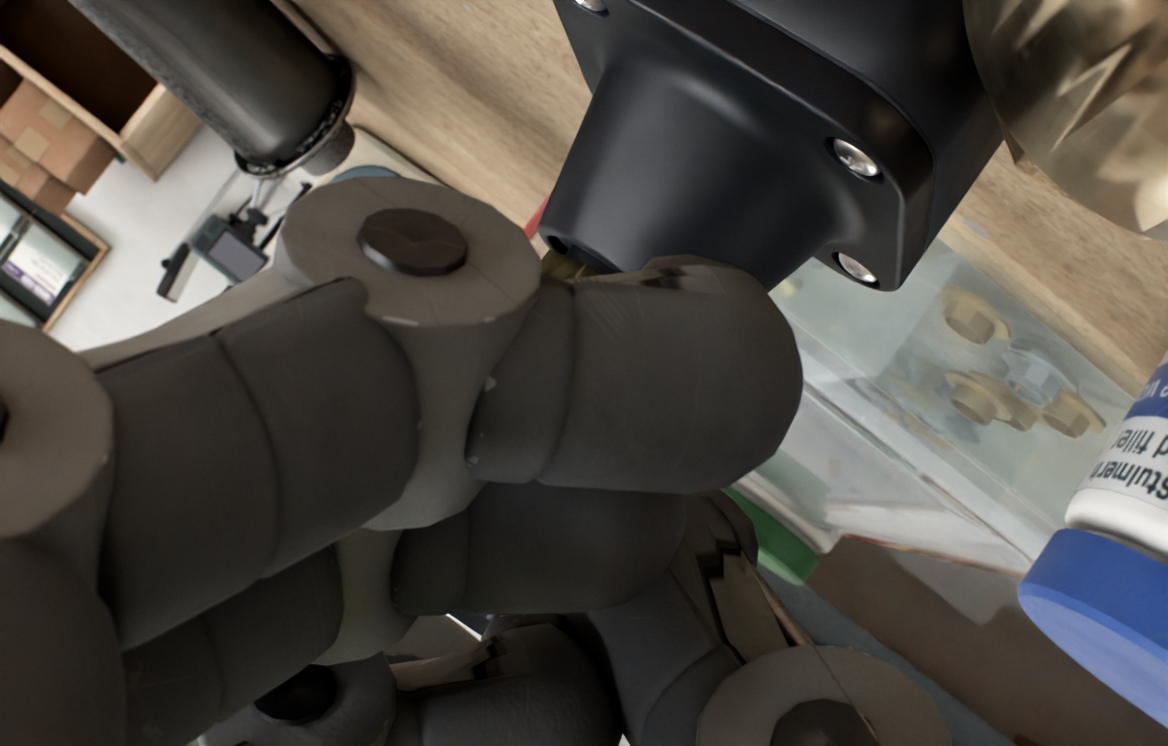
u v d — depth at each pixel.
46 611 0.056
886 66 0.147
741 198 0.160
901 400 0.400
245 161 0.581
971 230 0.296
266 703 0.104
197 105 0.542
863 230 0.170
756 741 0.099
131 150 2.352
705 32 0.151
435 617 0.355
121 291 2.698
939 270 0.332
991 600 2.957
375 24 0.492
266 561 0.073
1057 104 0.119
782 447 0.549
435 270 0.079
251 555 0.071
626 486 0.088
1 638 0.053
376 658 0.108
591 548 0.100
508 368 0.081
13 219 2.636
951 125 0.152
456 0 0.399
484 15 0.395
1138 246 0.247
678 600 0.110
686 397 0.084
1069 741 2.986
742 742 0.099
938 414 0.395
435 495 0.084
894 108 0.148
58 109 2.285
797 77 0.148
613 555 0.100
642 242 0.160
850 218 0.167
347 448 0.073
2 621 0.053
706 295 0.086
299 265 0.077
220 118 0.547
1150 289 0.259
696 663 0.107
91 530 0.062
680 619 0.109
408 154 0.695
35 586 0.056
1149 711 0.266
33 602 0.055
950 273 0.329
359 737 0.103
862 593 2.914
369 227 0.081
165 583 0.067
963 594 2.947
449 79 0.493
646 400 0.083
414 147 0.665
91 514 0.061
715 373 0.084
